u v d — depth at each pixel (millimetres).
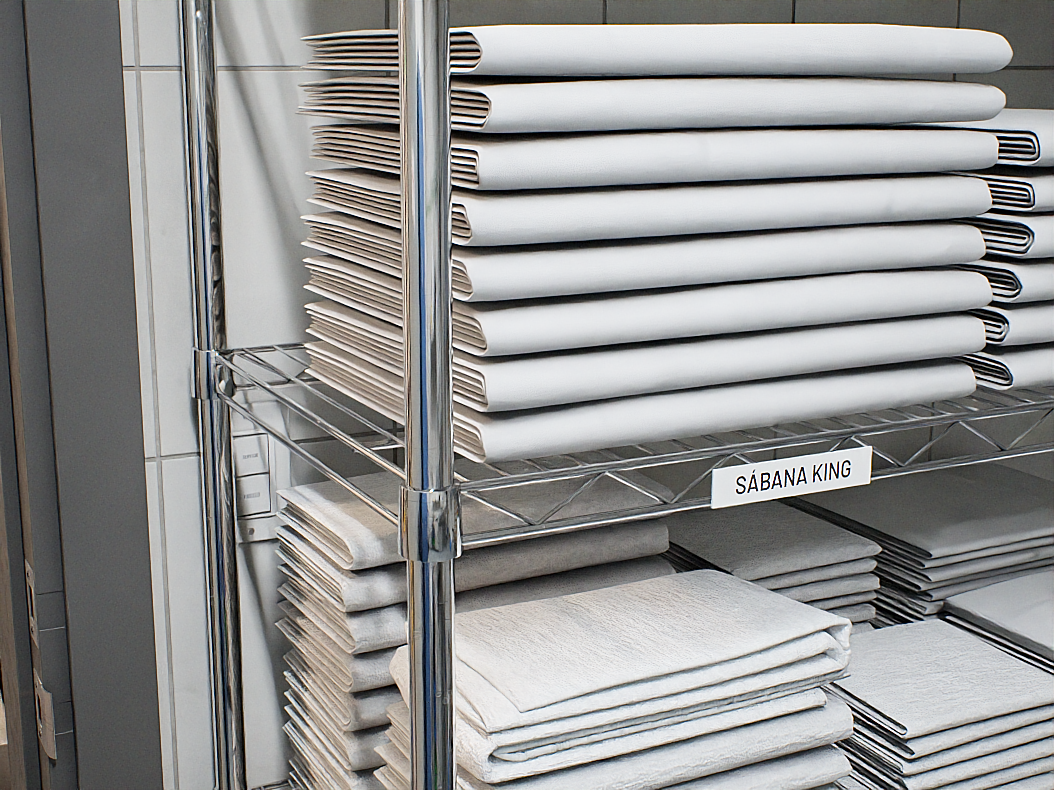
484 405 805
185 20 1065
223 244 1111
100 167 1079
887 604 1320
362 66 912
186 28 1066
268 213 1161
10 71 1051
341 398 1221
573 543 1105
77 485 1117
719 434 1407
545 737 862
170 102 1109
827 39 844
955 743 1011
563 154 783
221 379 1120
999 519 1344
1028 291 968
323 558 1069
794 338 887
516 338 791
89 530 1128
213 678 1180
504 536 795
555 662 901
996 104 917
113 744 1171
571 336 808
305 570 1095
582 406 831
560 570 1105
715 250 848
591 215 800
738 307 856
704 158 823
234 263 1156
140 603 1159
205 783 1233
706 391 867
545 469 807
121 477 1132
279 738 1256
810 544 1223
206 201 1093
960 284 931
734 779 933
